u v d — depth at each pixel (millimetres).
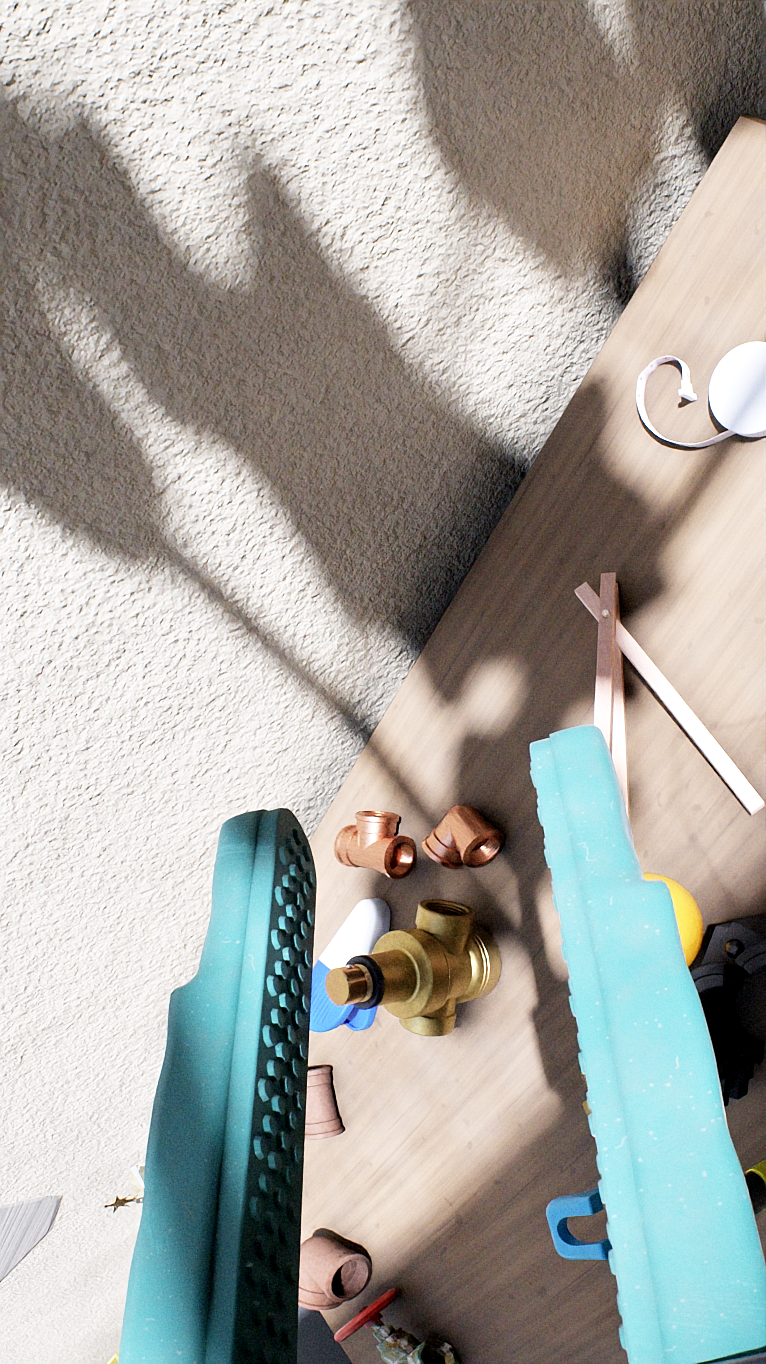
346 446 564
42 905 682
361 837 676
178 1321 97
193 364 479
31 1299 1199
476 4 418
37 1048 796
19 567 501
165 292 445
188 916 783
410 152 459
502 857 622
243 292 466
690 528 536
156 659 593
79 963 749
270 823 160
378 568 642
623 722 550
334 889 735
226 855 157
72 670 564
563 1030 581
